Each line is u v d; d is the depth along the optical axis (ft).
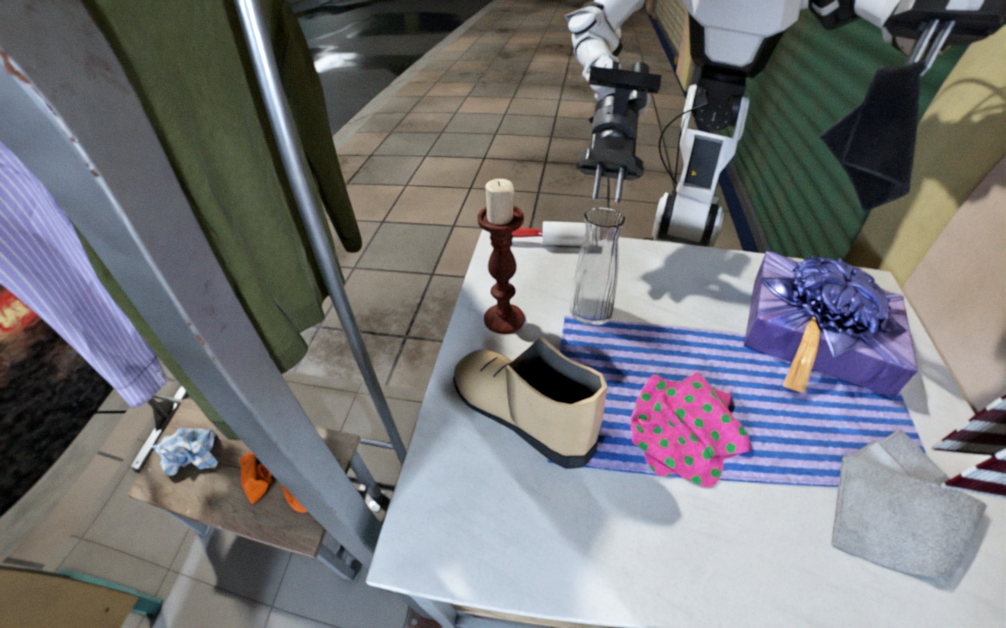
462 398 2.408
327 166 2.843
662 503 2.024
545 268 3.177
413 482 2.119
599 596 1.749
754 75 3.502
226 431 2.403
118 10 1.314
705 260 3.232
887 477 1.955
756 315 2.507
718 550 1.854
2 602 2.474
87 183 0.633
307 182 2.267
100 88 0.602
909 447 2.079
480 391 2.264
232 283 2.080
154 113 1.507
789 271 2.747
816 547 1.819
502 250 2.409
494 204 2.186
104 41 0.597
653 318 2.837
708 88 3.751
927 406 2.302
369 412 5.313
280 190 2.550
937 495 1.839
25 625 2.594
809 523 1.901
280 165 2.497
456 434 2.300
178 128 1.621
